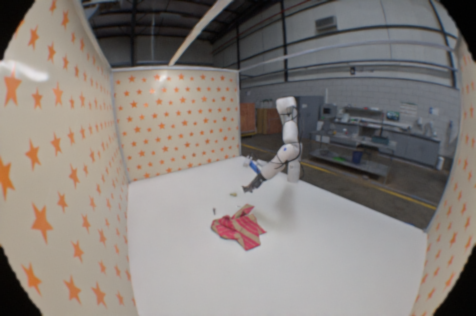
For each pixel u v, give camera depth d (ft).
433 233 1.173
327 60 17.108
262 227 2.520
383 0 7.962
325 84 18.374
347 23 13.101
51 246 0.407
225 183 4.125
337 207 2.818
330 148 16.154
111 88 3.284
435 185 6.119
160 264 1.766
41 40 0.337
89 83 1.599
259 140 20.802
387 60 10.680
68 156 0.933
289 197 3.350
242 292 1.442
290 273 1.637
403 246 1.479
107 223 1.506
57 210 0.604
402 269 1.131
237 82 5.441
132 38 24.723
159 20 25.182
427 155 8.585
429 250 1.038
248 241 2.178
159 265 1.748
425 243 1.276
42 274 0.214
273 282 1.543
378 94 13.177
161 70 3.979
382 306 0.809
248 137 22.941
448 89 5.899
